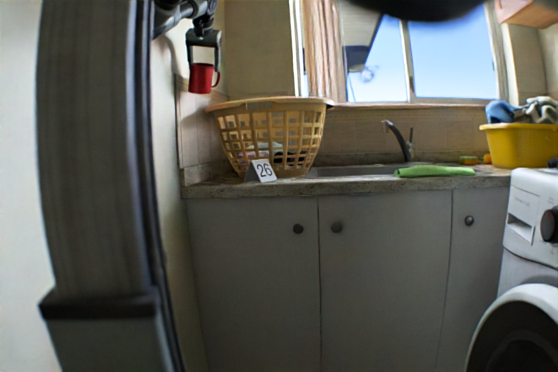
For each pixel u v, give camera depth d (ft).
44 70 0.782
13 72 1.406
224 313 3.955
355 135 5.426
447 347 3.662
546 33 4.435
